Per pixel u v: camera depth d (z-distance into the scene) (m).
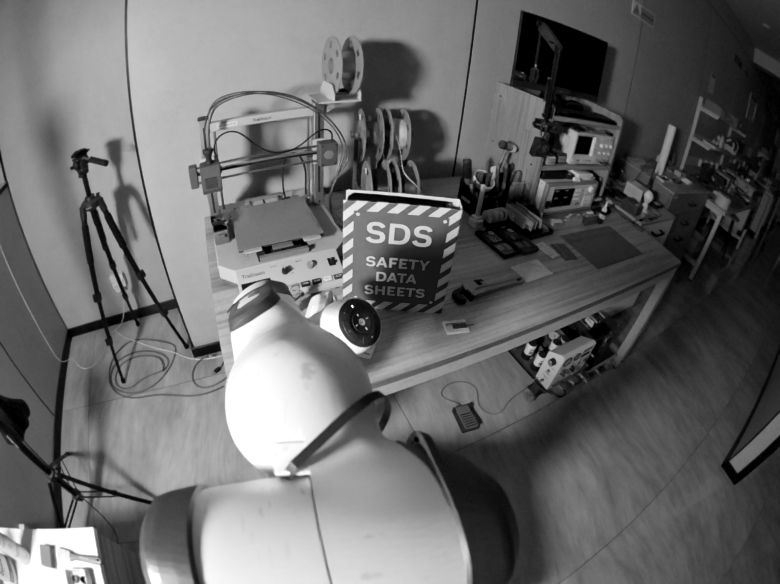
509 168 1.481
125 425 1.410
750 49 2.039
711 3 1.460
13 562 0.359
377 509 0.164
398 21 1.165
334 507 0.162
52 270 1.453
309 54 1.136
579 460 1.481
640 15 1.438
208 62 0.996
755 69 2.334
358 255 0.920
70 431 1.300
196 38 0.915
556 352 1.458
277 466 0.189
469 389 1.770
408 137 1.278
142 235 1.655
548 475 1.432
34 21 0.637
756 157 3.921
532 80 1.201
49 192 1.225
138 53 0.842
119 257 1.652
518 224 1.381
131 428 1.407
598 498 1.328
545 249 1.319
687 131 2.402
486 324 1.018
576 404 1.717
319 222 1.205
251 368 0.209
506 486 1.399
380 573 0.140
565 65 1.346
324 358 0.217
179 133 1.112
